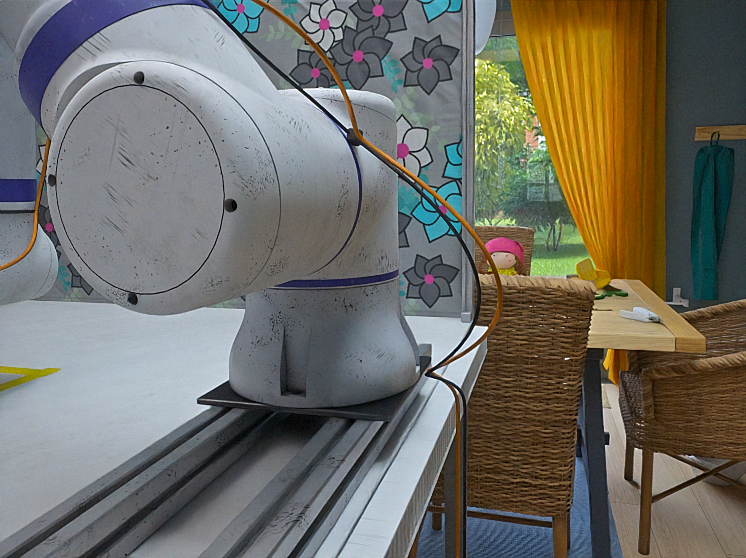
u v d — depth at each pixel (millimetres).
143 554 401
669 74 3099
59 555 341
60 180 378
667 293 3252
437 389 730
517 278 1254
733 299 3175
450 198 1094
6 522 443
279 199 367
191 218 349
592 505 1672
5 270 692
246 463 533
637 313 1683
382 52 1090
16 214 698
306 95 467
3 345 974
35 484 501
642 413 1821
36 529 360
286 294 545
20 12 401
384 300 573
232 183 337
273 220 365
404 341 586
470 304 1092
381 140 552
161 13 387
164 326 1093
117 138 358
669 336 1499
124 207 364
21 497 480
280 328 549
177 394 720
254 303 571
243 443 546
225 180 338
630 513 2049
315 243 441
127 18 378
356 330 550
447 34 1054
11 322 1152
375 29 1087
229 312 1211
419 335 990
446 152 1084
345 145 483
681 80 3089
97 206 371
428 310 1135
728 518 2007
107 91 356
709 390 1672
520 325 1277
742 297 3163
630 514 2043
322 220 434
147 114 349
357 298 551
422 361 677
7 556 336
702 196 3090
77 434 604
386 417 516
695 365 1653
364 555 400
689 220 3174
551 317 1258
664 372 1691
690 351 1489
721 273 3171
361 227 522
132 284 370
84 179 371
